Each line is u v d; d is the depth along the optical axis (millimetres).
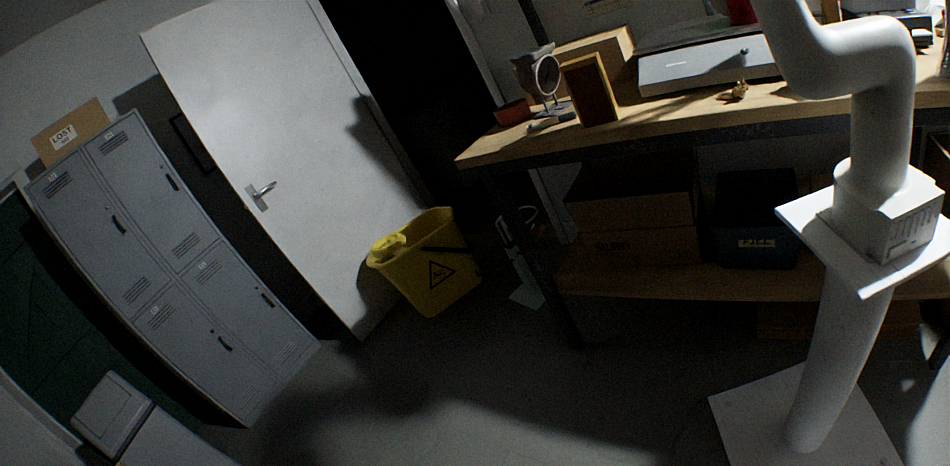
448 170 3042
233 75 1437
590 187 1284
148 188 1382
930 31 391
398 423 1399
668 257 1067
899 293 597
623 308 1439
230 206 2097
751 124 580
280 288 2355
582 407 1150
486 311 1795
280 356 1910
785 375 878
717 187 1032
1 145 890
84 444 1195
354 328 1958
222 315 1669
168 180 1467
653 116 668
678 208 937
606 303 1504
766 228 802
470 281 1970
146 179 1372
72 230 1062
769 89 560
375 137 2090
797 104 484
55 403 1119
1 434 710
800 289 781
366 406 1552
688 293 964
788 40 270
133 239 1316
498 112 1024
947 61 311
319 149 1820
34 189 900
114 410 985
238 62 1449
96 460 1200
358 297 1989
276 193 1643
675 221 974
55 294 1241
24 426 851
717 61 635
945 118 348
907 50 214
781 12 261
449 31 3529
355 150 1989
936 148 688
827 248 377
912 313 702
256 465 1433
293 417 1661
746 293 864
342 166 1928
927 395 561
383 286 2121
